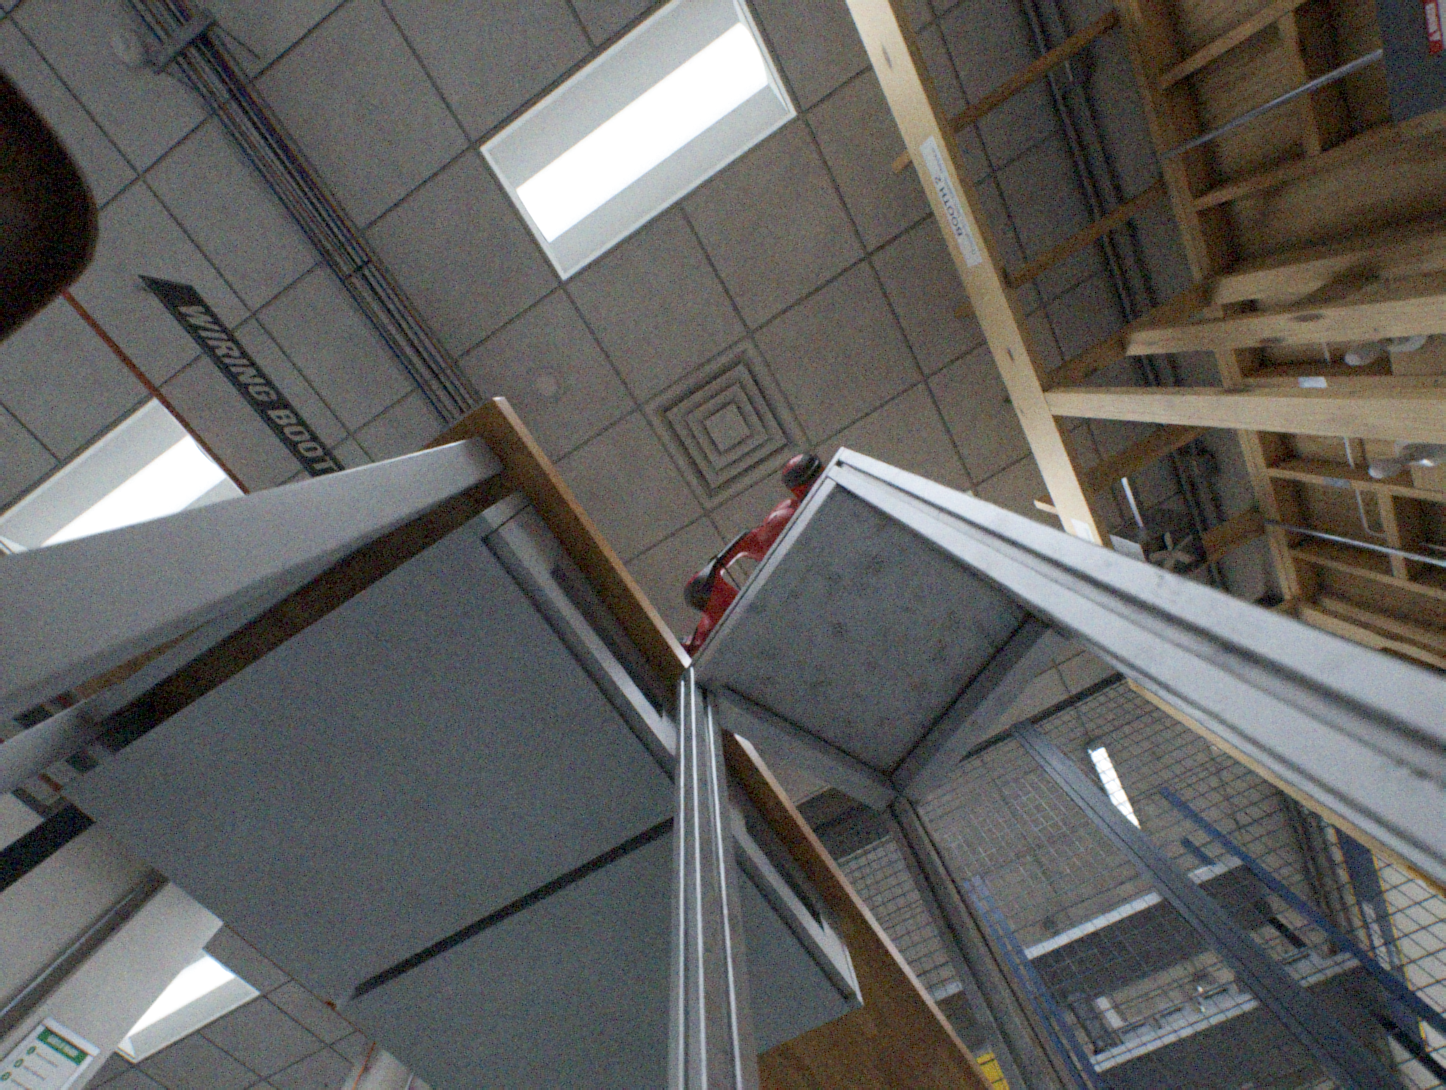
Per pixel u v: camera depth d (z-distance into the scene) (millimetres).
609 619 691
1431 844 118
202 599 242
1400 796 125
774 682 694
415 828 643
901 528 637
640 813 649
